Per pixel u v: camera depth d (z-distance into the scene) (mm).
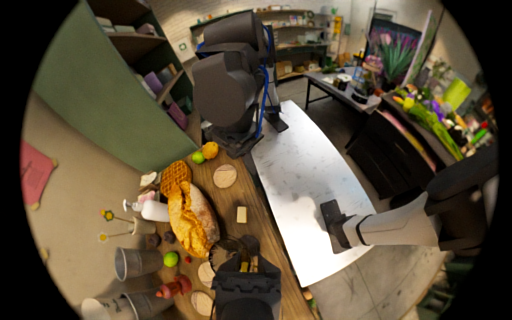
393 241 86
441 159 216
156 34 383
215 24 83
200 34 1328
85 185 157
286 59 2383
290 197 417
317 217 358
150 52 481
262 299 73
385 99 511
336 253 270
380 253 613
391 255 546
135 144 356
